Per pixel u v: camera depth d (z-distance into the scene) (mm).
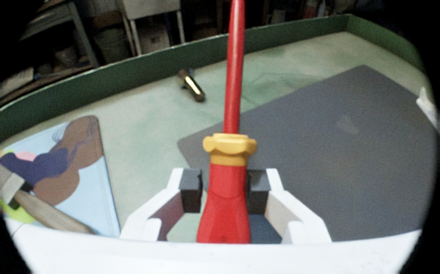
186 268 51
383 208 157
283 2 2423
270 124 231
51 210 146
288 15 2523
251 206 93
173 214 89
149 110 260
